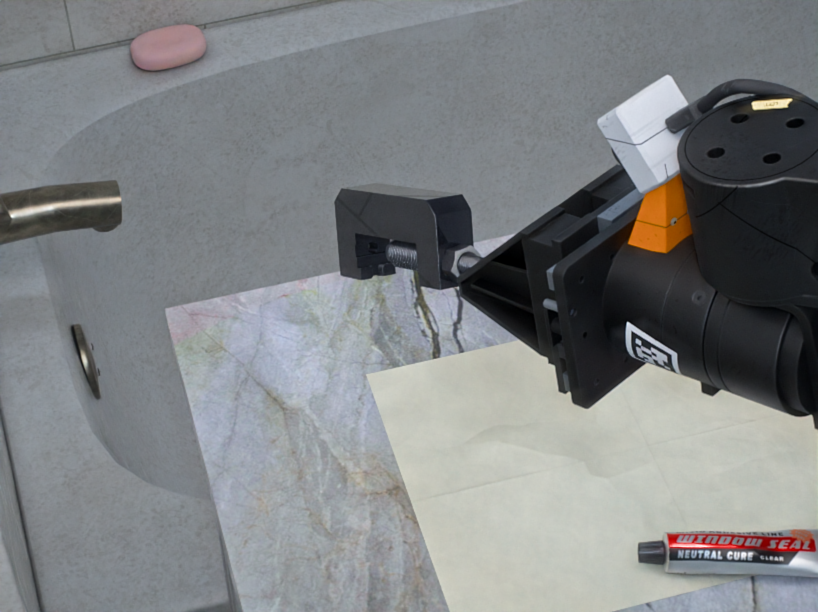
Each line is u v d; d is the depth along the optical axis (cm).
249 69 202.4
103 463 162.9
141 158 202.3
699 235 69.7
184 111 201.9
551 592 102.3
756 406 111.3
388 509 106.5
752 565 101.4
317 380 113.5
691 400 111.7
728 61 224.0
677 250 75.7
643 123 72.9
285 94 206.2
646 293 75.6
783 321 71.2
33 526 158.2
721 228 68.0
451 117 216.6
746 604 101.5
